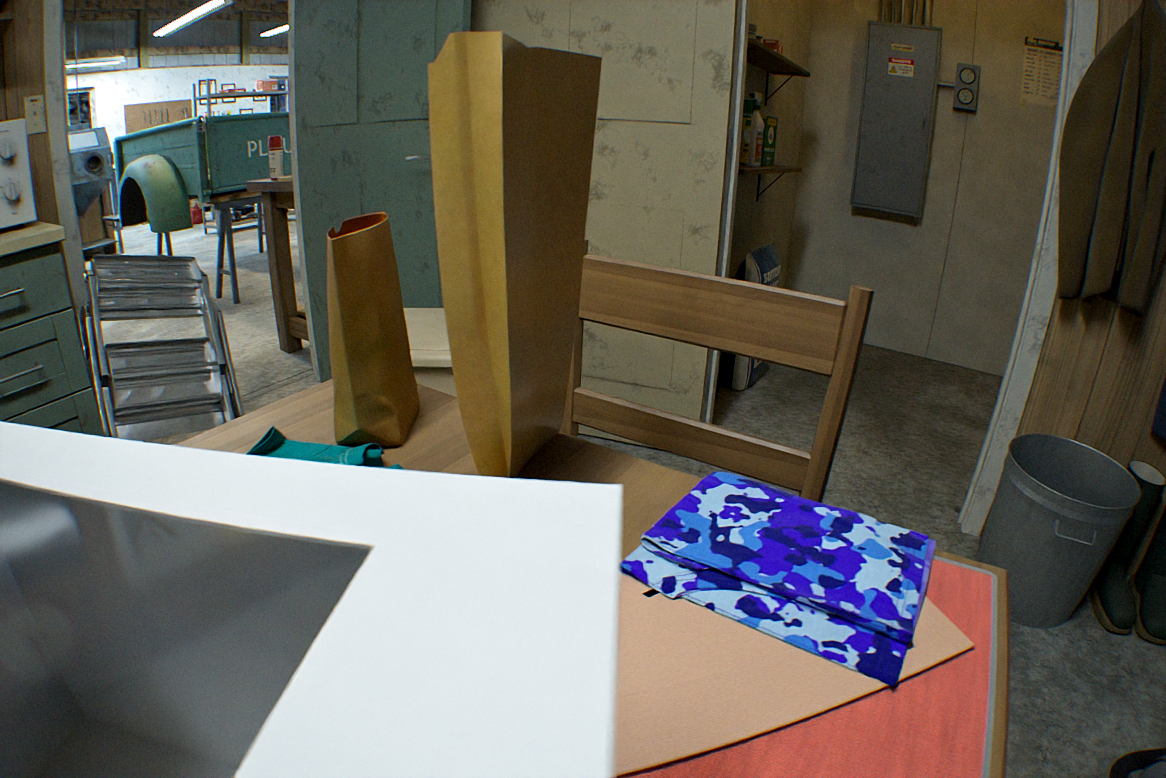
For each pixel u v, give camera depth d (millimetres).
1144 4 941
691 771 269
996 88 2479
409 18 1591
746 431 2258
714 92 1599
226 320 3250
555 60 411
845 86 2872
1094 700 1037
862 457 2098
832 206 3138
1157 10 922
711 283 686
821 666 329
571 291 519
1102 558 1176
